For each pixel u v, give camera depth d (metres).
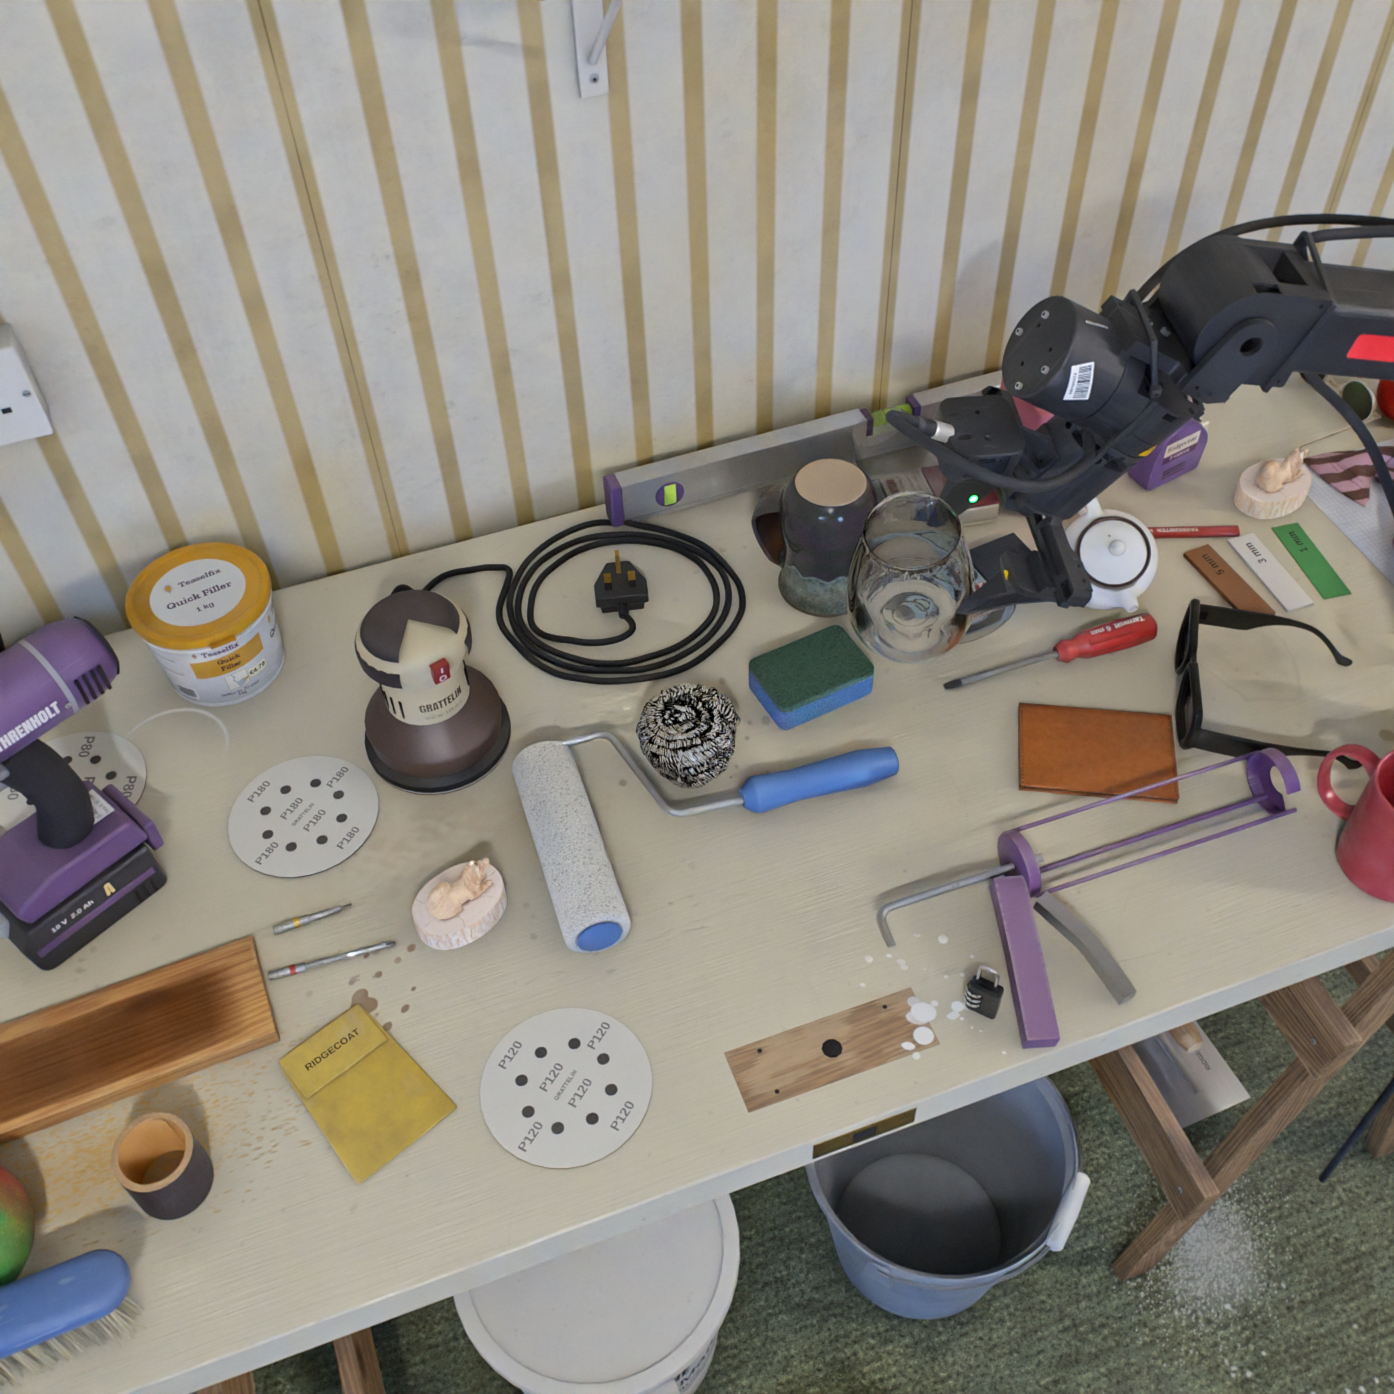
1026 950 1.080
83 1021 1.077
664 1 1.141
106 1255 0.913
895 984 1.096
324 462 1.343
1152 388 0.838
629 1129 1.026
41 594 1.339
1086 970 1.099
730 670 1.304
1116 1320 1.700
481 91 1.141
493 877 1.139
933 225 1.390
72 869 1.087
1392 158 1.537
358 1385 1.431
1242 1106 1.865
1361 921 1.120
